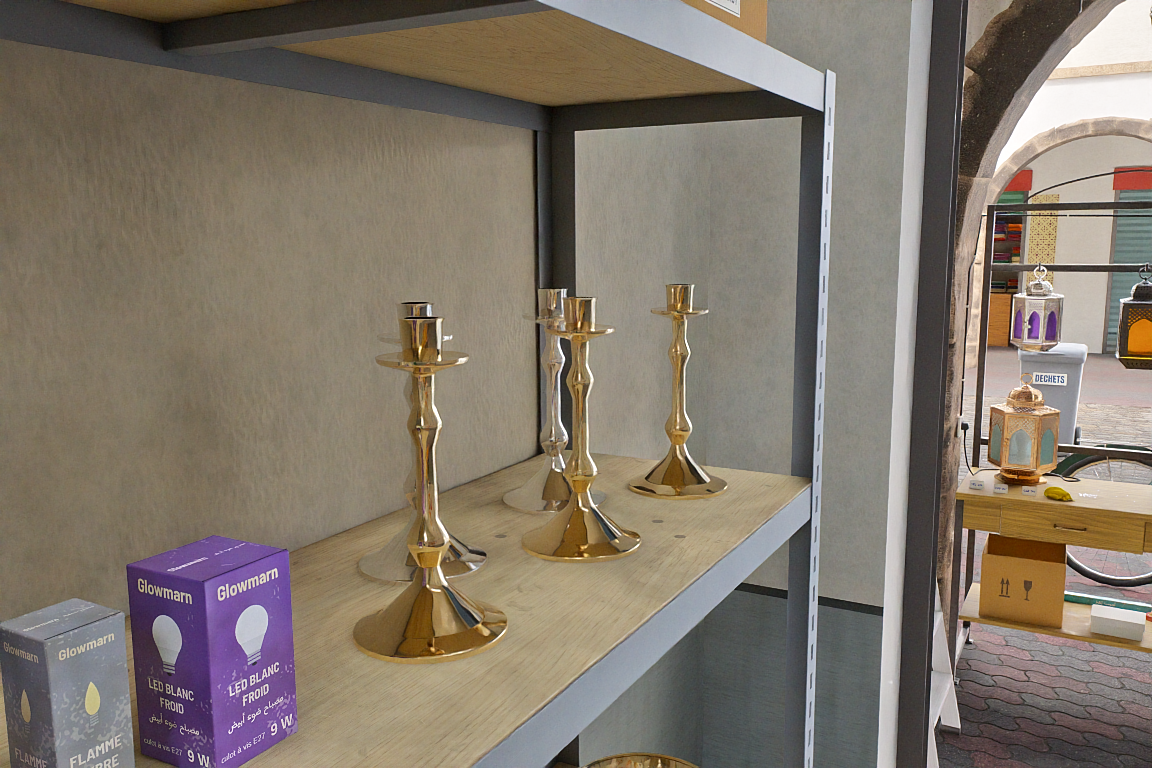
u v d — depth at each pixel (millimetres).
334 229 971
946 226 1833
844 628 1837
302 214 932
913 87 1692
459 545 893
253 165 876
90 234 743
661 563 895
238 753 558
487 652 709
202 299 837
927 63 1788
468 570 864
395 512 1065
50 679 467
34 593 725
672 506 1080
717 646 1971
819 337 1145
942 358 1939
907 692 1996
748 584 1919
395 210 1050
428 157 1093
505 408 1270
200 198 828
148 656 558
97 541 767
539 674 673
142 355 790
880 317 1724
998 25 3534
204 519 856
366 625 736
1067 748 3484
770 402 1844
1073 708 3773
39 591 728
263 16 722
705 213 1829
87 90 733
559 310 1061
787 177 1768
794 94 1001
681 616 829
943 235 1838
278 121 898
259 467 907
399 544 876
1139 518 3554
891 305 1712
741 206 1817
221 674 543
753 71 889
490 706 628
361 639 718
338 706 630
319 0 695
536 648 715
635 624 757
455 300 1157
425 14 653
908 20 1634
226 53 831
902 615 1977
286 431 934
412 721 610
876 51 1665
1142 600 4860
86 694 483
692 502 1096
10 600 710
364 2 676
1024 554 4123
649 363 1656
